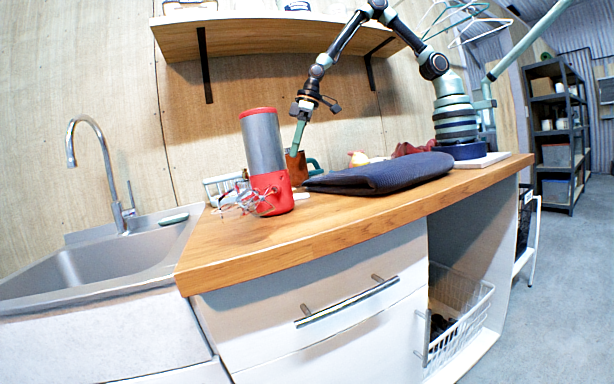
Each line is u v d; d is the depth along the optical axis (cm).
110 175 56.0
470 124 55.9
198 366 29.4
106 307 23.9
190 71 70.1
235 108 77.8
